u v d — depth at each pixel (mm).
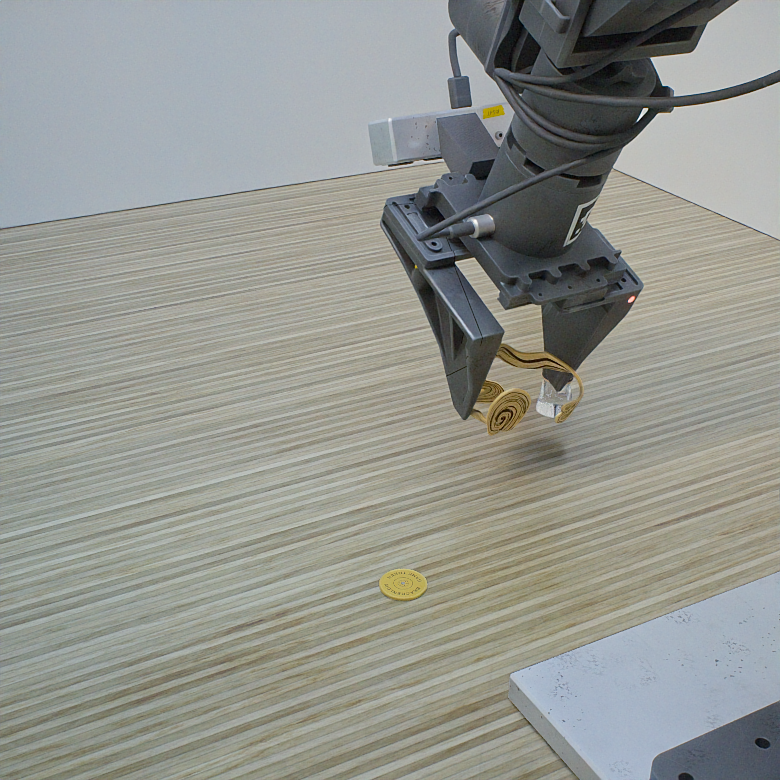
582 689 503
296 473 687
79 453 706
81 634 556
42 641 551
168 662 539
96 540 625
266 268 977
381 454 708
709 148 1101
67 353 829
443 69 1207
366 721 506
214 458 702
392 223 624
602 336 657
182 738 496
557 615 572
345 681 529
